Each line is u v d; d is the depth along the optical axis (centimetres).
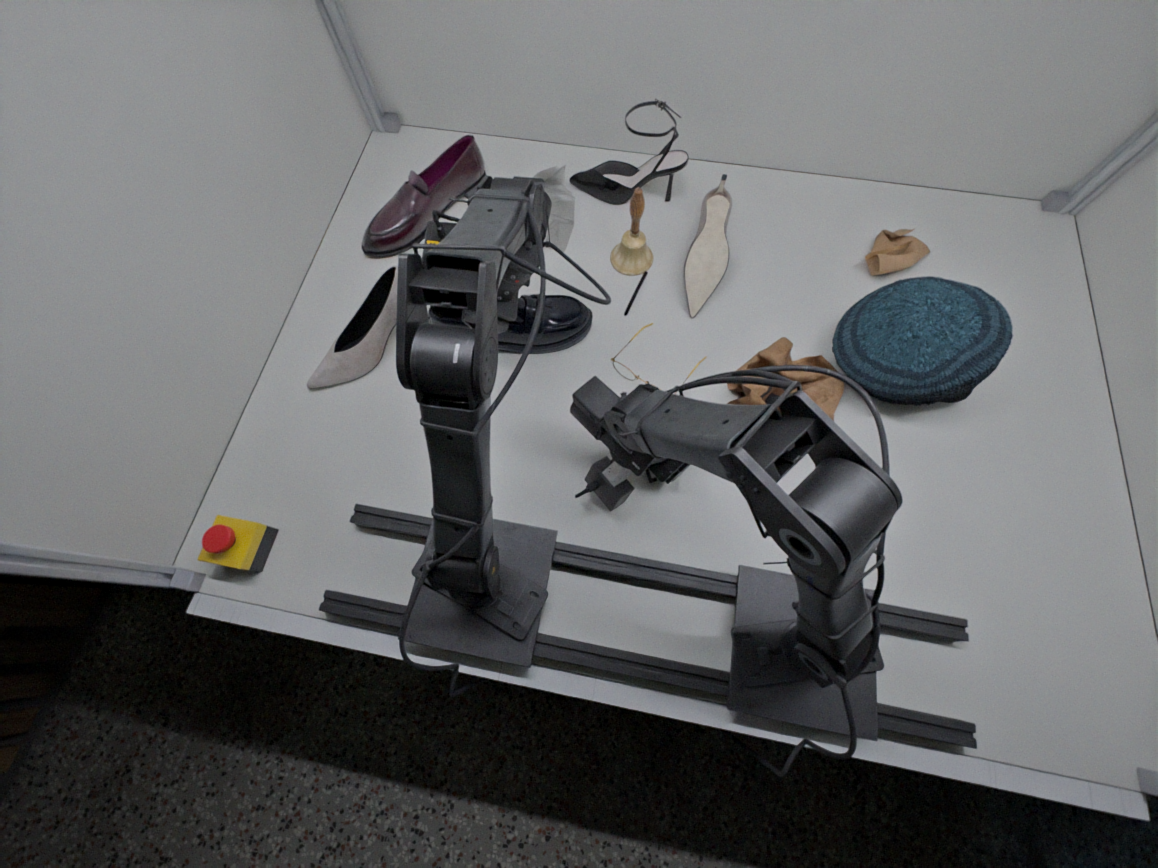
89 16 54.0
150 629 148.1
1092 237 91.1
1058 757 65.1
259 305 84.9
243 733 137.9
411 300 43.9
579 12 82.2
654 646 70.8
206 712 140.0
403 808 131.0
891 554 74.5
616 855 126.4
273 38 78.4
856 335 77.4
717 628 71.5
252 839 129.4
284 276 89.5
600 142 103.6
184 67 65.2
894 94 84.7
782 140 95.9
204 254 72.8
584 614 72.5
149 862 128.1
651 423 50.5
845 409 82.8
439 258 46.8
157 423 70.0
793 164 100.0
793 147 96.7
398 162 104.7
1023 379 84.0
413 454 81.8
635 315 90.2
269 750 136.3
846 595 46.4
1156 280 78.3
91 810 132.4
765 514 39.1
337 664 143.5
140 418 67.4
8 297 51.2
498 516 77.9
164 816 131.6
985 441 80.3
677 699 68.7
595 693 69.2
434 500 54.2
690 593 73.2
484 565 58.0
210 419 78.8
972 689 68.0
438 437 49.1
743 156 100.4
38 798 133.6
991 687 68.1
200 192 70.5
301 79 85.6
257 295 84.0
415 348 43.8
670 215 98.1
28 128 50.5
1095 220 91.1
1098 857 124.0
